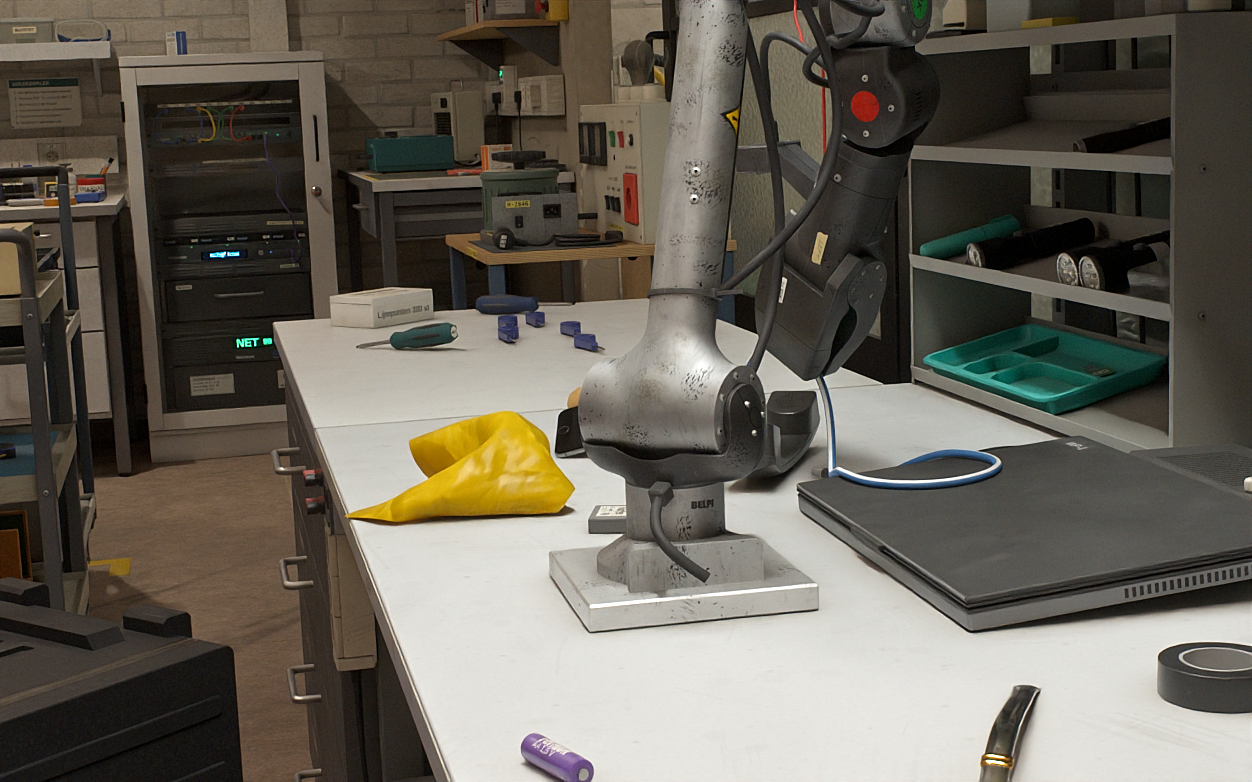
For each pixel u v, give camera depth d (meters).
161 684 2.191
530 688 1.031
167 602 4.017
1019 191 2.029
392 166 5.478
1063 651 1.061
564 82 5.137
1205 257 1.470
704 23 1.195
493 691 1.028
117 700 2.140
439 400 2.046
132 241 5.973
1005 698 0.984
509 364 2.306
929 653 1.067
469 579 1.272
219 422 5.627
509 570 1.292
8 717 2.028
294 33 6.002
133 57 5.420
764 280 1.526
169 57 5.443
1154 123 1.628
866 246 1.477
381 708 1.910
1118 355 1.826
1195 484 1.288
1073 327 1.935
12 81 5.811
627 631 1.134
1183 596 1.164
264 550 4.458
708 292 1.186
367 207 5.149
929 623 1.126
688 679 1.036
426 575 1.288
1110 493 1.292
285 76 5.529
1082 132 1.806
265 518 4.808
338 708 2.040
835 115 1.263
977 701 0.981
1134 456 1.389
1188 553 1.130
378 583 1.271
